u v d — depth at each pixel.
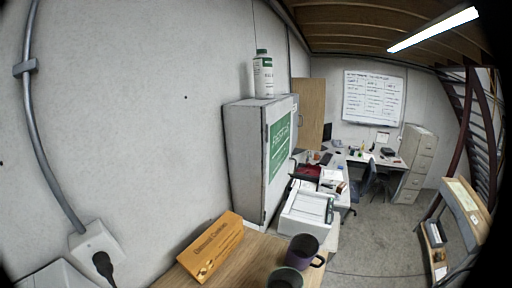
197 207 0.410
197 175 0.400
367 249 1.087
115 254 0.155
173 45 0.277
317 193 1.156
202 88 0.376
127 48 0.195
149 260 0.261
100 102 0.177
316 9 0.946
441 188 0.583
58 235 0.092
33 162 0.076
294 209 1.076
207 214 0.453
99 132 0.182
